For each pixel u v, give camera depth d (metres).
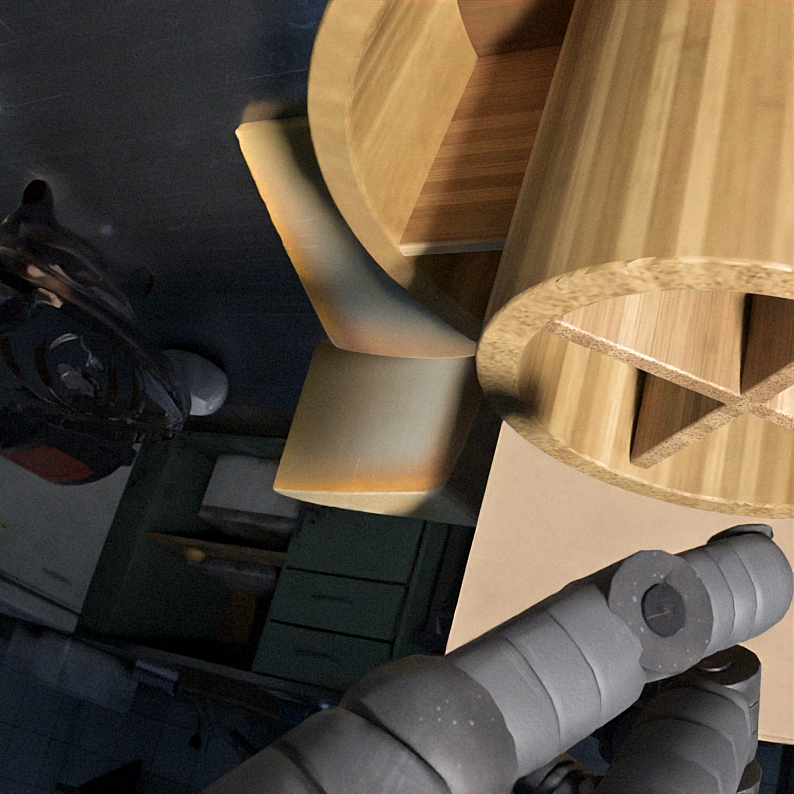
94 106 0.442
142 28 0.387
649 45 0.206
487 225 0.279
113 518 3.151
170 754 3.263
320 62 0.222
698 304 0.225
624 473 0.265
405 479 0.532
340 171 0.260
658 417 0.259
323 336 0.613
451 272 0.311
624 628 0.120
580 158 0.202
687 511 0.432
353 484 0.549
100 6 0.378
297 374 0.674
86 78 0.424
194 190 0.493
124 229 0.544
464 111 0.309
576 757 2.833
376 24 0.210
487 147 0.296
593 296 0.188
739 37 0.196
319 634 2.655
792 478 0.265
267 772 0.093
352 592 2.691
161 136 0.455
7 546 2.519
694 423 0.238
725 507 0.270
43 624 2.754
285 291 0.571
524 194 0.222
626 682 0.118
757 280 0.172
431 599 2.744
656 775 0.115
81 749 3.389
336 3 0.204
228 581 3.213
